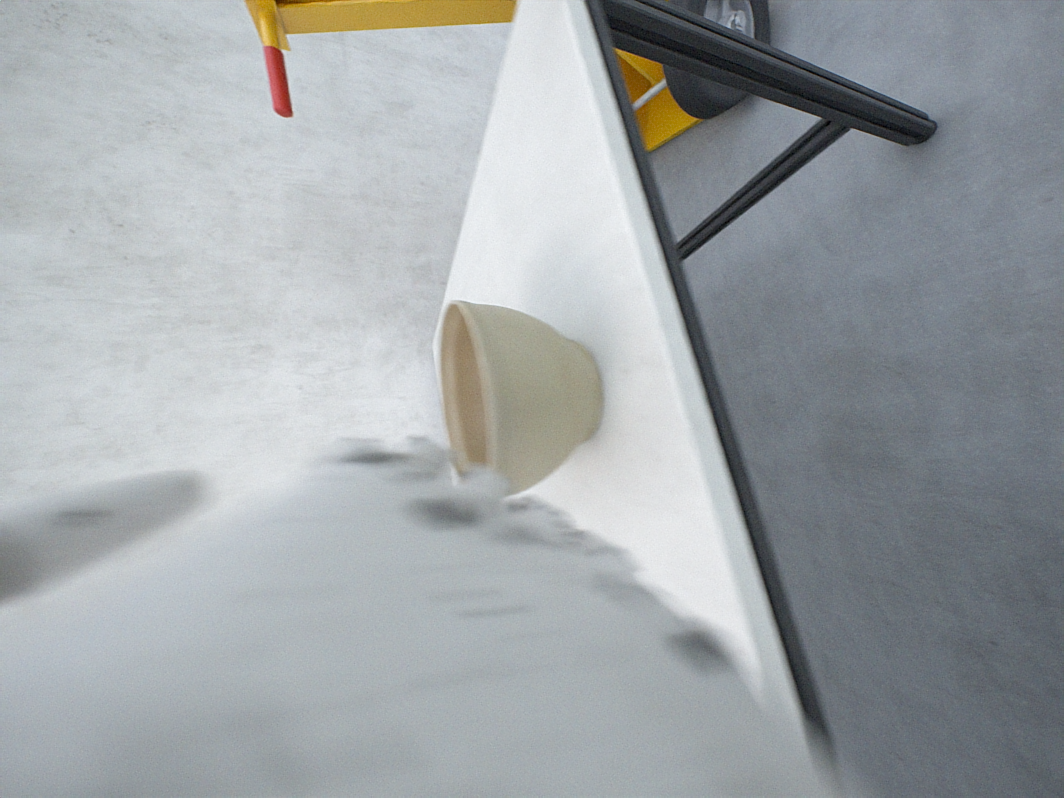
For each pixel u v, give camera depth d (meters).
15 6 0.963
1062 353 0.448
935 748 0.604
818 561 0.742
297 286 1.045
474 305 0.225
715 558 0.182
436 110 1.388
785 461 0.781
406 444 0.102
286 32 0.788
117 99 0.996
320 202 1.132
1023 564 0.496
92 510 0.054
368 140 1.249
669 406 0.200
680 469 0.198
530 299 0.359
